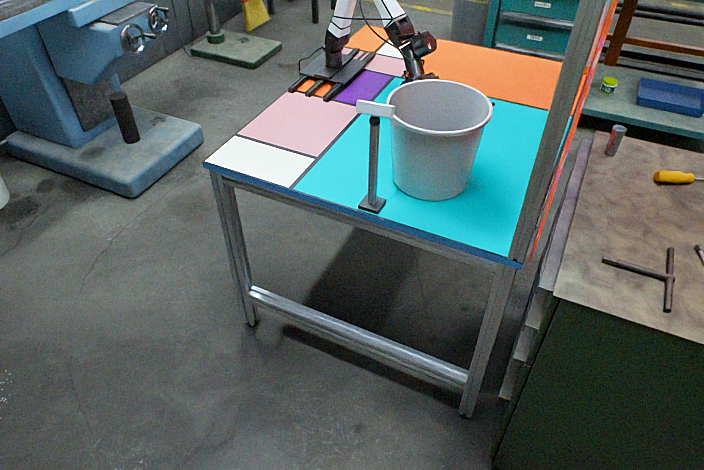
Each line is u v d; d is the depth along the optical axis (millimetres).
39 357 2076
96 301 2282
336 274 2396
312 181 1550
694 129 2946
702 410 1158
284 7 4758
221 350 2099
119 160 2819
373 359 2069
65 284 2353
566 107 1017
